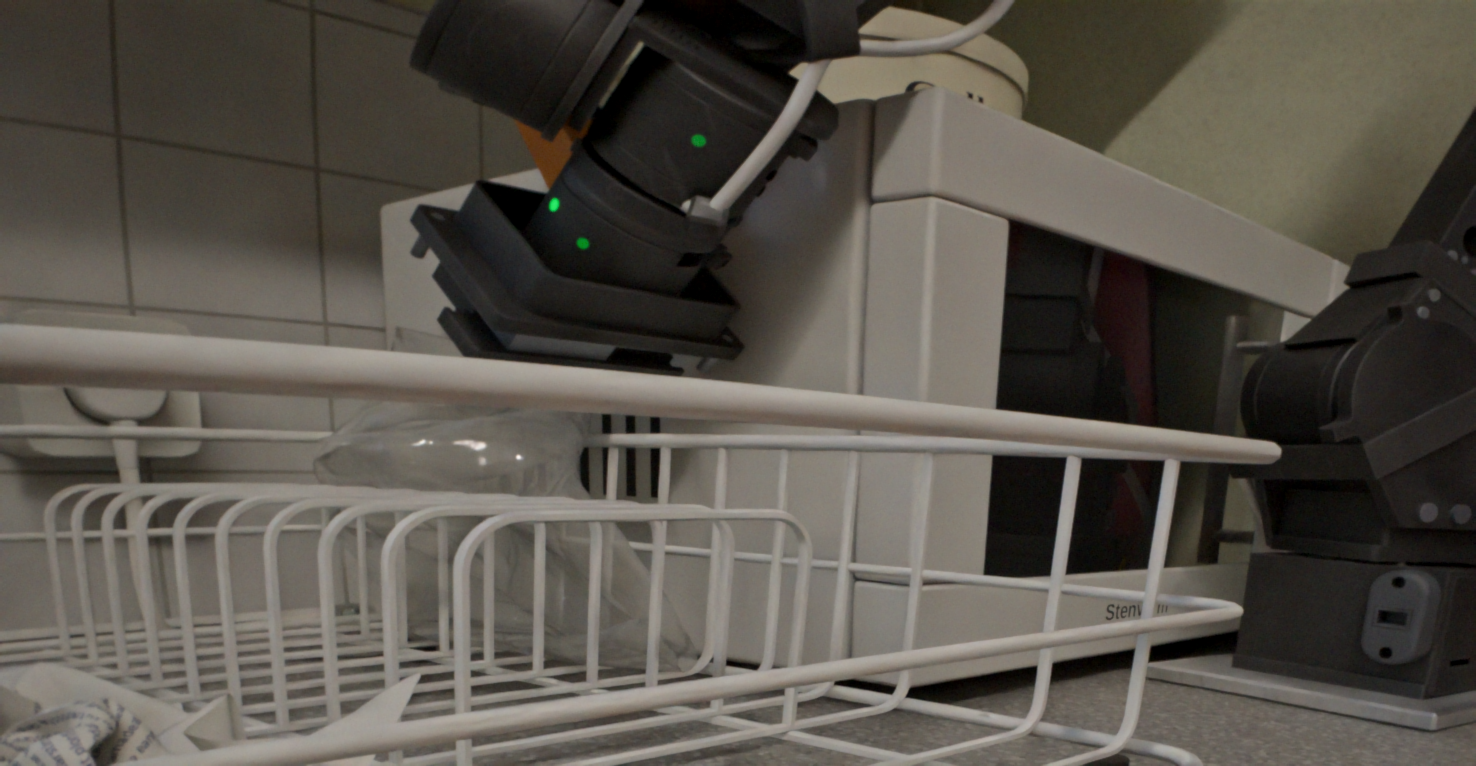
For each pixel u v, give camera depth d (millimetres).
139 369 101
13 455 545
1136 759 403
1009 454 344
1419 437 468
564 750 386
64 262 537
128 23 522
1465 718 481
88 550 583
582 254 382
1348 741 444
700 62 333
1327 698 497
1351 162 754
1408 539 497
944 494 435
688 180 360
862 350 426
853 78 496
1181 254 514
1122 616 558
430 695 466
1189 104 807
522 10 316
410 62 332
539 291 373
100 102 525
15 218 515
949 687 524
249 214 593
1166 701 511
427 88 641
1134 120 835
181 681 381
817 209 418
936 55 504
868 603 450
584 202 370
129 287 562
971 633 471
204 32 548
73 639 452
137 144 543
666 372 439
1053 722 458
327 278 634
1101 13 826
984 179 404
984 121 396
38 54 499
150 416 532
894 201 399
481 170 681
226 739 247
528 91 334
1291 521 542
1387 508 481
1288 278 599
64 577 578
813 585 464
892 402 178
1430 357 459
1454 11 690
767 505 469
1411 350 455
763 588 481
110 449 536
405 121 638
